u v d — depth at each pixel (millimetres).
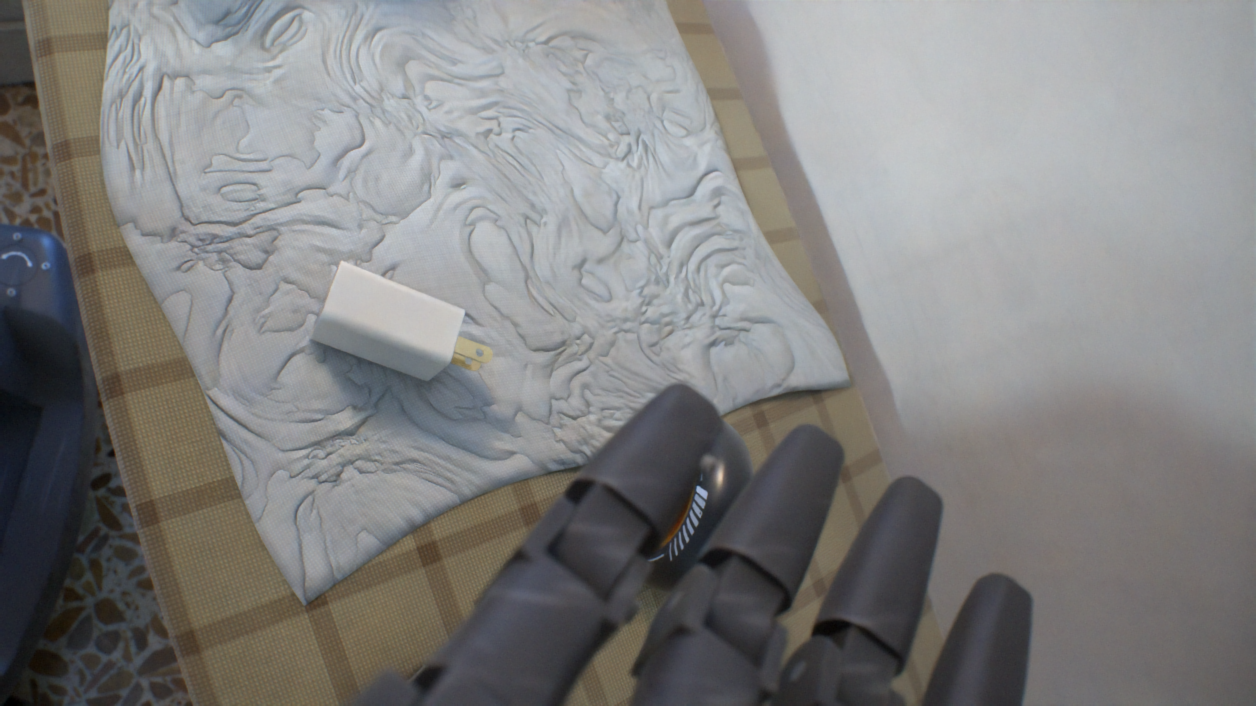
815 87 459
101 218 246
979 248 397
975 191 391
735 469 269
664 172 387
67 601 877
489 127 340
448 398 296
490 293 318
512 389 311
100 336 239
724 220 399
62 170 245
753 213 413
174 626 228
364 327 254
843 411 408
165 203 259
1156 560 349
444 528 281
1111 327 347
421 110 324
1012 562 419
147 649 910
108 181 250
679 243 378
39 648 846
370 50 319
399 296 263
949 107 391
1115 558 367
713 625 89
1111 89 321
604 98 380
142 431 237
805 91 466
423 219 311
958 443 434
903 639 99
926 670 390
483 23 354
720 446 275
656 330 357
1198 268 308
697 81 420
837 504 387
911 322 443
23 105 996
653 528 92
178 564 232
